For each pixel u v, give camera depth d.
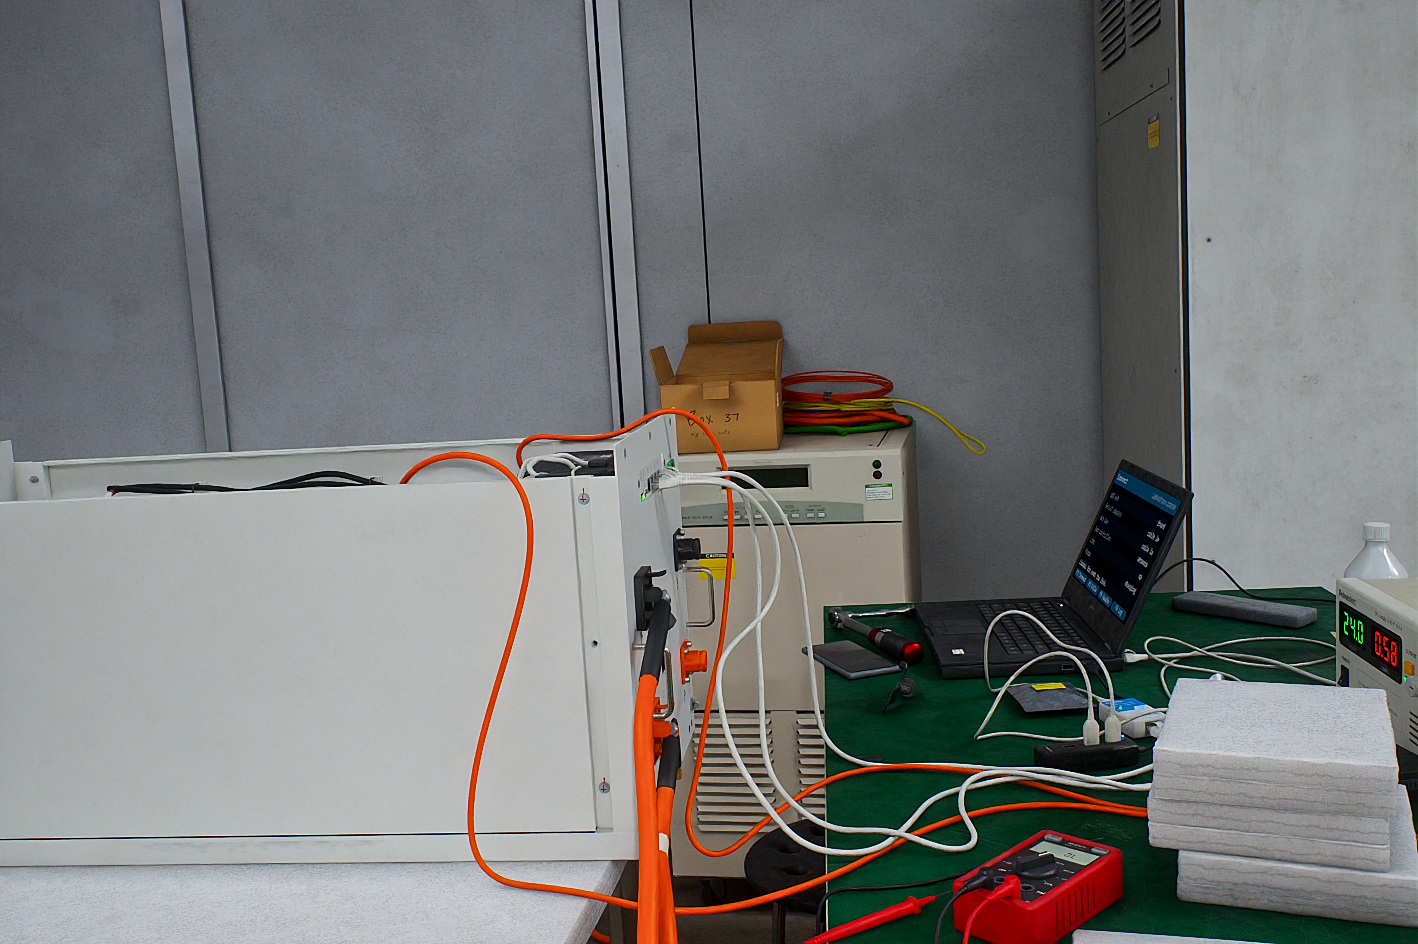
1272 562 2.376
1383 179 2.277
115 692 1.273
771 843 2.010
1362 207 2.286
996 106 3.050
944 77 3.053
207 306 3.268
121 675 1.270
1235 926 1.069
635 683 1.235
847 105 3.080
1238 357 2.337
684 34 3.093
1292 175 2.290
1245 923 1.073
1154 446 2.577
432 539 1.219
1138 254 2.639
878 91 3.070
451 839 1.255
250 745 1.265
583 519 1.212
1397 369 2.315
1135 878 1.163
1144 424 2.656
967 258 3.099
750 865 1.942
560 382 3.225
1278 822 1.084
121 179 3.260
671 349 3.190
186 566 1.249
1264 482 2.360
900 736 1.562
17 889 1.255
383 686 1.243
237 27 3.187
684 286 3.168
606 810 1.245
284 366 3.283
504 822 1.247
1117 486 2.023
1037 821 1.297
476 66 3.147
